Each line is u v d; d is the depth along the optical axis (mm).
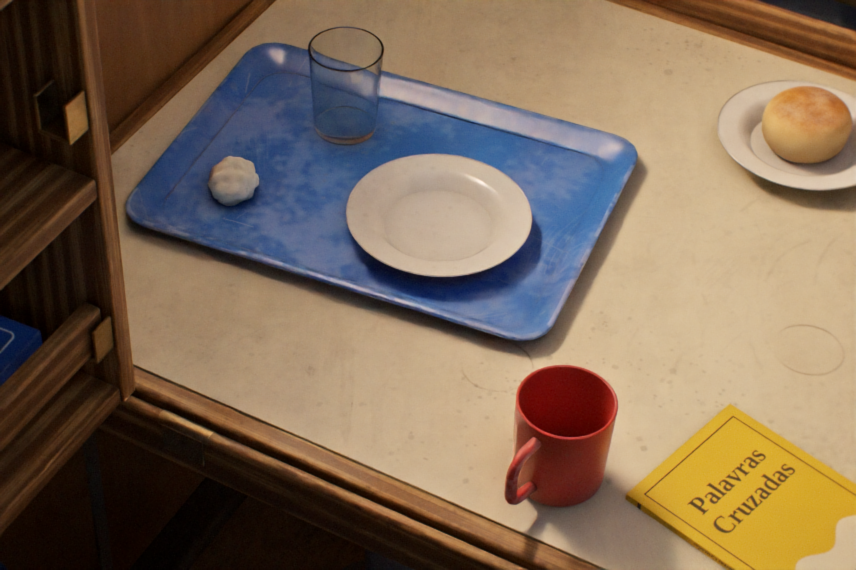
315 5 1945
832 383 1567
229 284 1630
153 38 1799
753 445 1504
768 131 1759
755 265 1672
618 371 1568
